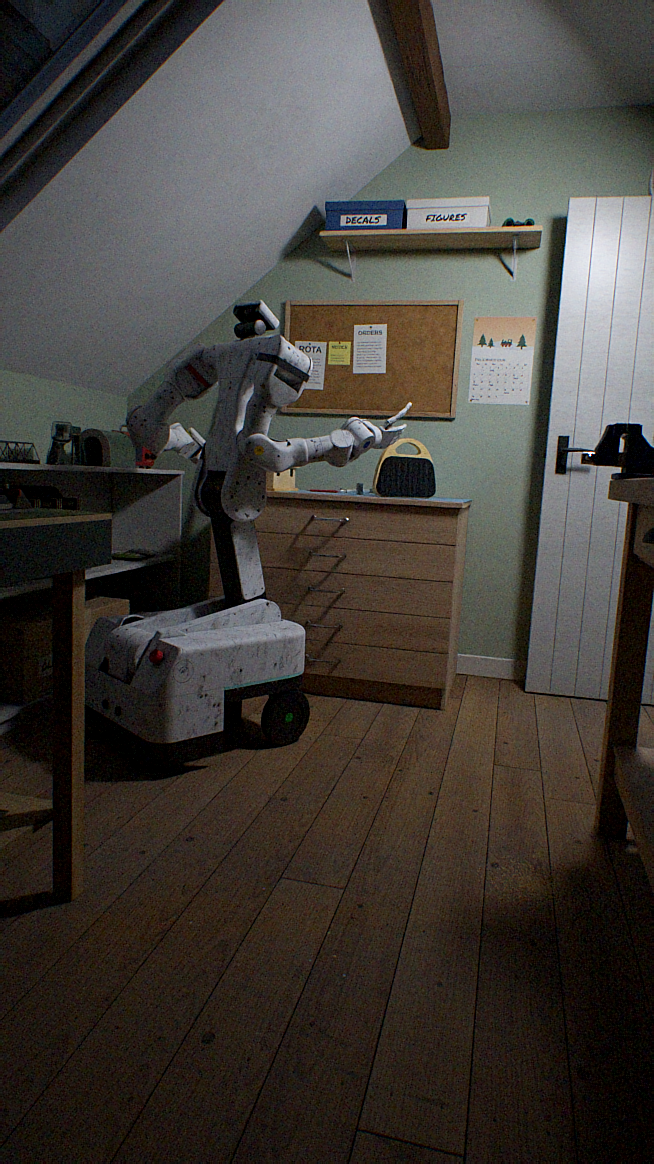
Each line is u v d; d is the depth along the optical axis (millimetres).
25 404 2869
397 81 2682
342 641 2873
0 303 2390
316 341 3342
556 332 3112
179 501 3429
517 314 3140
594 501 2975
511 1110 1040
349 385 3332
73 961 1303
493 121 3070
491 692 3115
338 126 2700
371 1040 1156
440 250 3181
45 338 2724
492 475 3245
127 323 2994
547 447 2986
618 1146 992
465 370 3217
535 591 3066
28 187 2079
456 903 1544
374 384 3305
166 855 1674
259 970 1305
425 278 3210
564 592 3043
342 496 2790
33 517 1219
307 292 3337
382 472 2822
